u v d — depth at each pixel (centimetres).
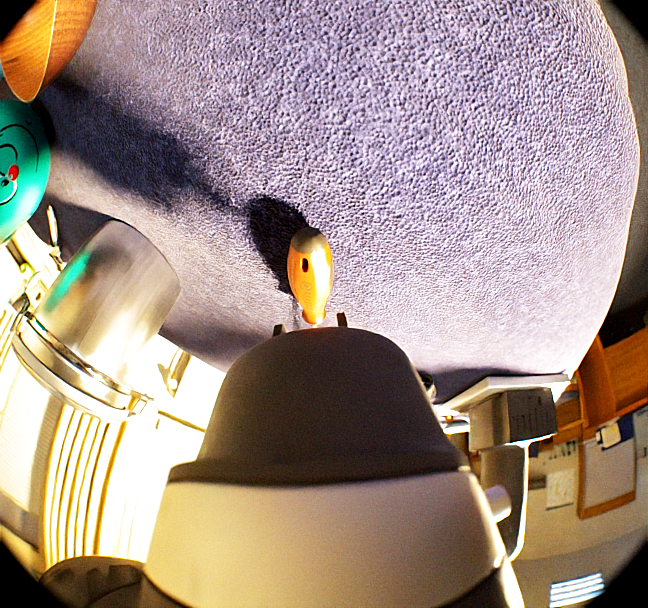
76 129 7.3
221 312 23.1
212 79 6.3
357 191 10.1
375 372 5.6
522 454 19.3
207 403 108.4
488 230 9.9
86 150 8.8
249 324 23.8
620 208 5.2
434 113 6.7
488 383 23.0
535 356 18.9
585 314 12.2
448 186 8.8
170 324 30.6
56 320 8.4
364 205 10.7
